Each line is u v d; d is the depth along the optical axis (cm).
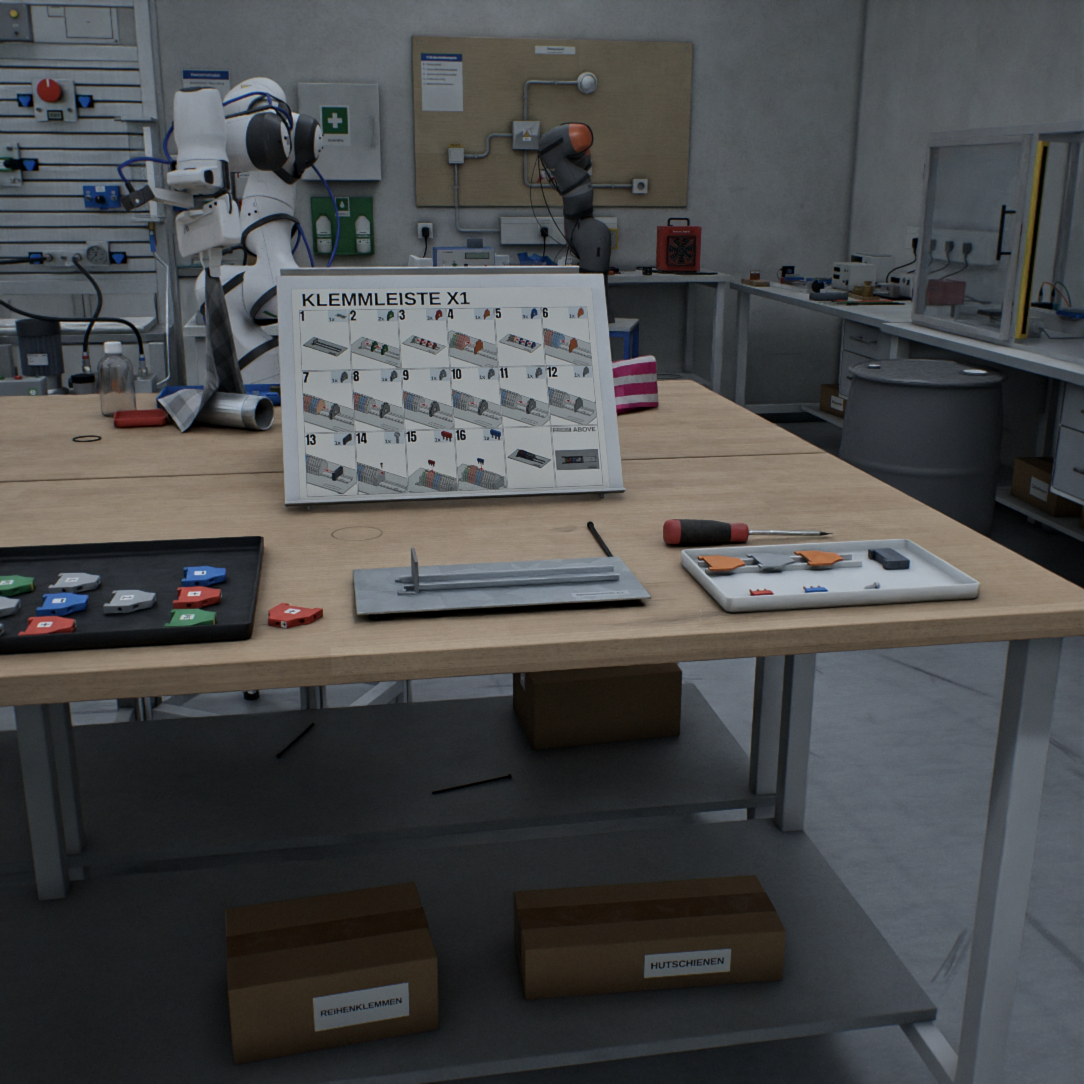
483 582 126.3
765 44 610.7
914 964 205.9
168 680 109.1
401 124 590.5
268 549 143.1
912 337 408.9
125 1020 158.4
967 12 519.9
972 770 274.1
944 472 354.5
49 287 408.4
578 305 171.3
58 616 117.4
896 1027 190.6
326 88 566.0
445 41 581.8
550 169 509.5
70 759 193.0
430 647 113.3
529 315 169.8
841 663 334.8
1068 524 406.2
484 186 604.0
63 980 166.2
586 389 168.9
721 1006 161.7
